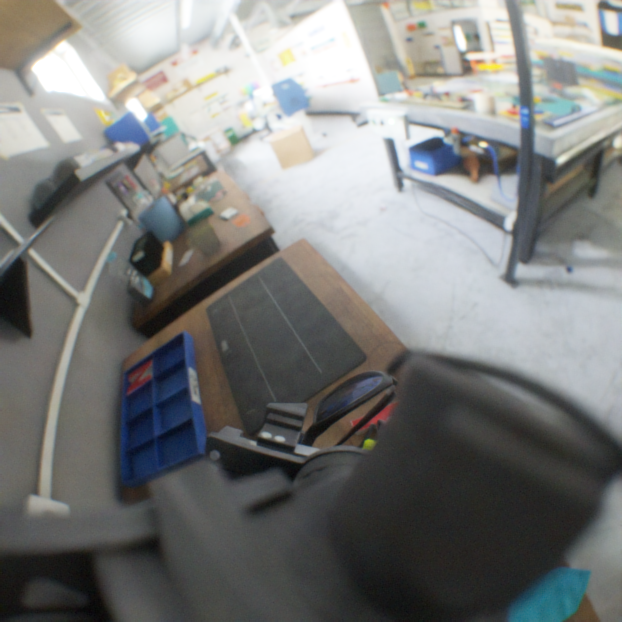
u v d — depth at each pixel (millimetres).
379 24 5756
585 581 102
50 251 611
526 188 861
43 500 243
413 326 1459
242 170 4733
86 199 949
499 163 1583
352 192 2597
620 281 962
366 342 475
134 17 1860
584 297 1062
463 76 5673
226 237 989
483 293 1391
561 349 1001
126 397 599
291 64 5124
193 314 728
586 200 1394
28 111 560
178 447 475
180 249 1117
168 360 647
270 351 537
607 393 752
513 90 1151
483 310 1332
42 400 394
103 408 573
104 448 497
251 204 1102
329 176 3046
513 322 1212
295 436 155
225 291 732
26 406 344
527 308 1214
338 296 565
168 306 928
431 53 5877
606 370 807
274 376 498
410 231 1931
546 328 1101
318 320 539
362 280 1811
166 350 655
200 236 1073
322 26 3176
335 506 54
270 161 4409
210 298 741
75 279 699
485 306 1340
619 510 426
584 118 701
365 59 3214
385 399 212
